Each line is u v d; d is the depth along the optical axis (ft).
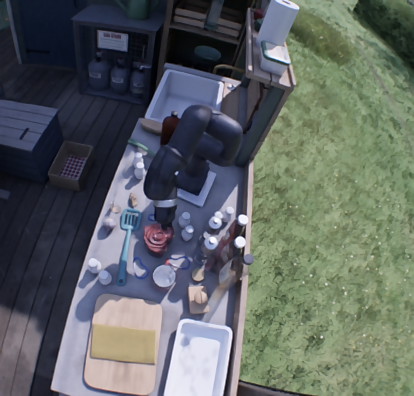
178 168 2.438
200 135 2.449
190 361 2.730
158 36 8.105
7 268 5.258
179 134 2.409
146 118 4.377
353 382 6.277
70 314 2.715
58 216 6.278
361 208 10.240
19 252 5.541
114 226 3.332
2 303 4.811
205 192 3.955
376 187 11.236
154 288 3.121
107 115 8.431
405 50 27.428
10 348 4.355
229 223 3.826
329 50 18.616
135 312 2.858
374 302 7.891
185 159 2.486
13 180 6.459
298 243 8.562
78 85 8.985
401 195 11.239
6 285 5.050
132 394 2.399
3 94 6.743
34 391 4.026
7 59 9.193
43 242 5.836
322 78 15.775
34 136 5.632
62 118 7.983
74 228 6.224
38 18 7.485
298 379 6.191
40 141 5.794
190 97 6.106
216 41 8.040
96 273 3.051
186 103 6.089
